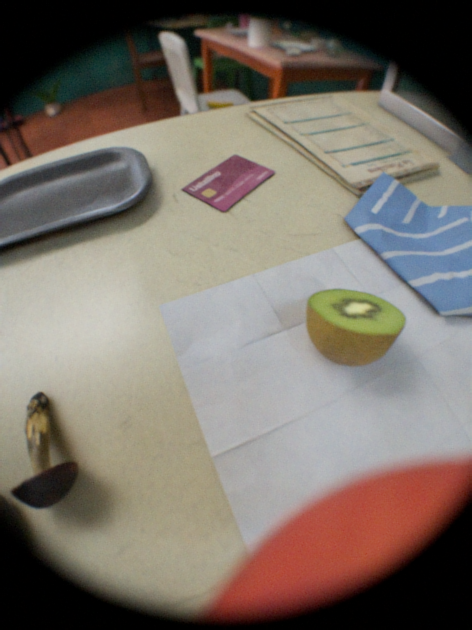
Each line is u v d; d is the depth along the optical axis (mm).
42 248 221
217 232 228
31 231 210
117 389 161
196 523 127
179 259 213
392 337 129
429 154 311
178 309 189
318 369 167
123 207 222
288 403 156
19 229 230
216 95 1550
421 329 181
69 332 181
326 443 145
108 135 322
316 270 206
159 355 173
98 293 197
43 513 126
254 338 177
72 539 120
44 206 246
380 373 165
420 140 331
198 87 2707
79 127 2265
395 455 141
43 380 163
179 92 1475
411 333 179
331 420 151
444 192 267
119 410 155
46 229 210
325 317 136
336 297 160
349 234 228
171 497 133
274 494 133
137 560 117
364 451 142
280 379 164
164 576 114
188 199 251
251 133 318
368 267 208
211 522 127
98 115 2386
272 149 298
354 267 208
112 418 153
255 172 271
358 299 159
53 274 206
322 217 239
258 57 1130
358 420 151
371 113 367
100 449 144
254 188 259
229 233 228
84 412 154
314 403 156
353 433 147
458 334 178
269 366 168
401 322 139
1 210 246
